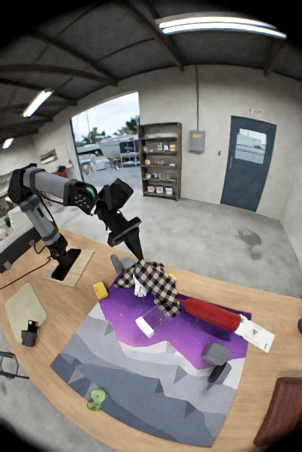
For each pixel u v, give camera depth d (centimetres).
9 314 31.6
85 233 231.1
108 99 231.7
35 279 47.8
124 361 26.7
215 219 245.1
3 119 186.5
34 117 268.9
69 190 31.1
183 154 262.2
